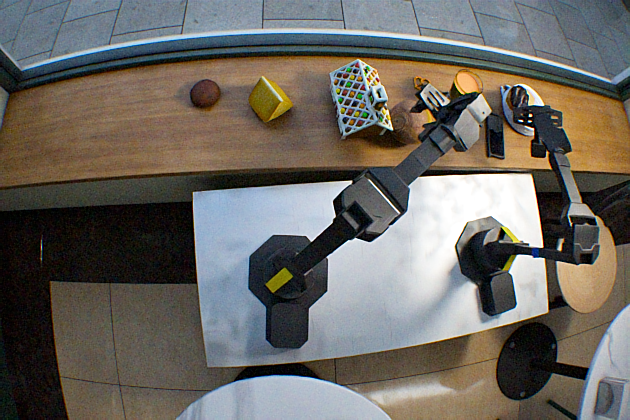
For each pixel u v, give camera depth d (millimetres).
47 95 952
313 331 991
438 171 1209
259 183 1248
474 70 1118
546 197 1705
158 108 982
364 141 1025
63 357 1325
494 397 1498
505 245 913
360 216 642
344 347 992
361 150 1020
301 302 993
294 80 1037
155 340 1401
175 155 964
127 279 1431
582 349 1587
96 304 1394
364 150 1021
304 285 846
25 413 1218
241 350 962
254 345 968
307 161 998
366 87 908
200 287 980
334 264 1029
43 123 935
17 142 914
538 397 1517
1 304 1263
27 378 1269
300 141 1006
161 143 966
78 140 940
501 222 1106
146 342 1394
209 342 956
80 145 938
